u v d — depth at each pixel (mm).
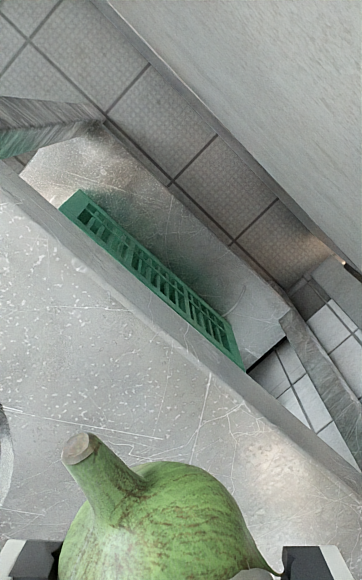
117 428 242
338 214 478
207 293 971
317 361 799
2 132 353
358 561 284
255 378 1052
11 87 1000
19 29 965
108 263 238
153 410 240
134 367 231
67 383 231
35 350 224
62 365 228
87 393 234
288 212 1128
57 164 867
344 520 272
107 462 111
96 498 112
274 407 272
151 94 1021
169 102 1029
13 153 446
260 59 243
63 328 221
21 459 245
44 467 247
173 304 779
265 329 1007
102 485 110
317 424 804
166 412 240
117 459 115
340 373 850
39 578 117
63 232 222
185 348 232
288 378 960
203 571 108
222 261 949
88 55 988
